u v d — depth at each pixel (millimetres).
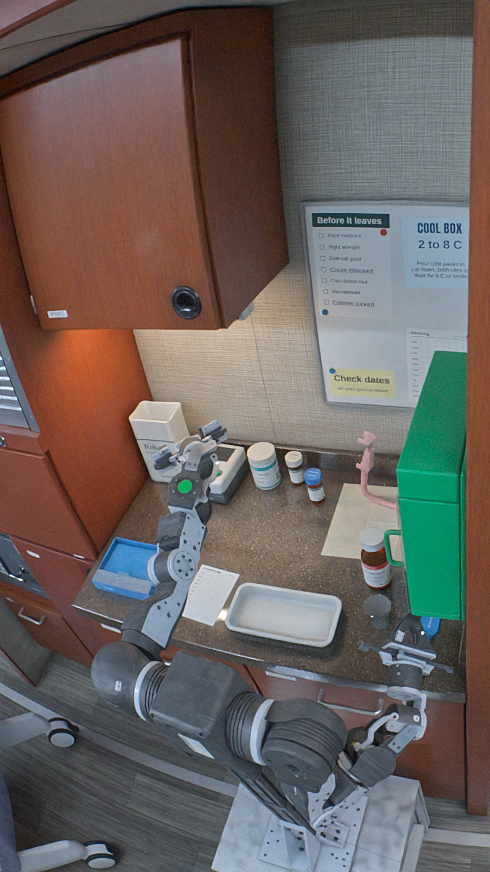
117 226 815
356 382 1346
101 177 761
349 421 1433
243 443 1489
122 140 723
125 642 713
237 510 1372
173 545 874
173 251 842
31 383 948
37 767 1394
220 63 744
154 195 782
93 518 1191
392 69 936
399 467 724
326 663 1058
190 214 802
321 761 634
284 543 1299
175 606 818
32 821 1206
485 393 621
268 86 929
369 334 1269
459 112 981
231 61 775
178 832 1369
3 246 800
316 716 673
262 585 1164
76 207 793
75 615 1444
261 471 1396
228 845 1037
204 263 854
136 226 815
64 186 767
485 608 845
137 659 693
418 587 859
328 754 649
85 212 799
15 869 896
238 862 1005
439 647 1106
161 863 1257
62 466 1070
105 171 754
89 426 1170
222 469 1379
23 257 853
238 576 1209
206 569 1214
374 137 1020
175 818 1409
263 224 1033
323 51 916
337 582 1221
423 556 814
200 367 1375
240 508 1378
